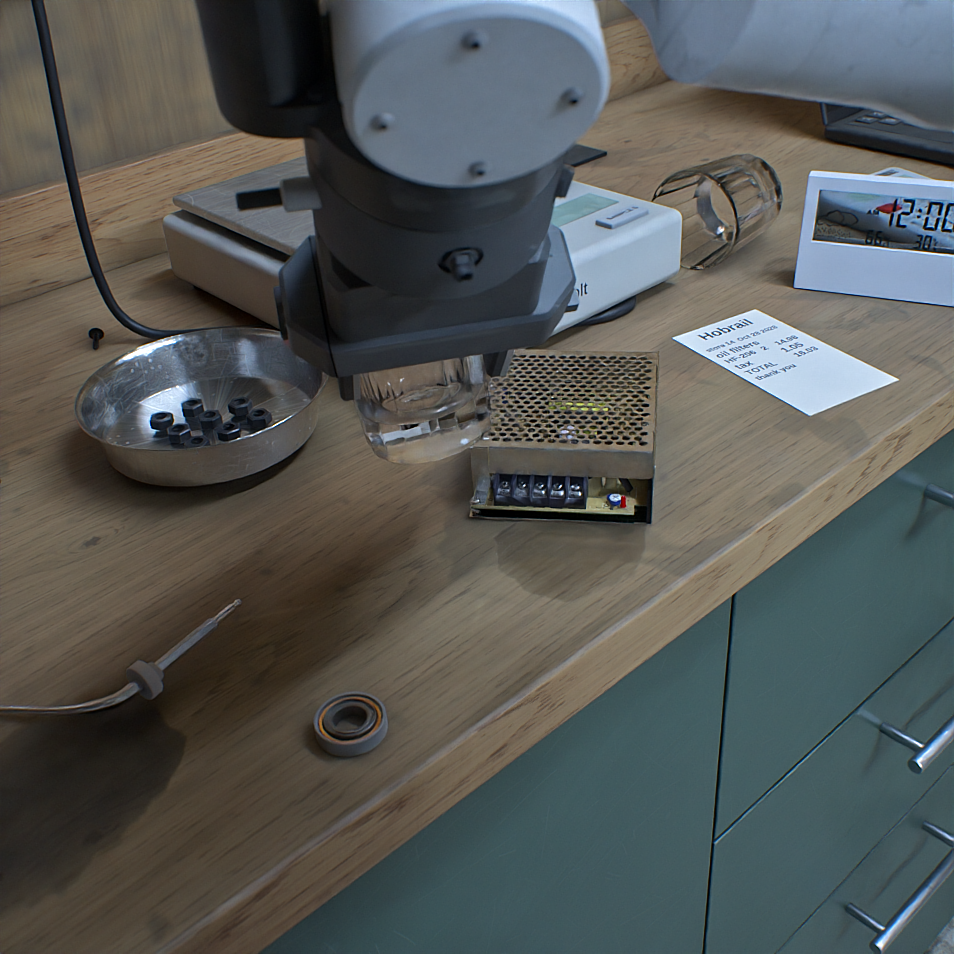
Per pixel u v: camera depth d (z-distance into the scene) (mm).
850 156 1065
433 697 496
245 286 808
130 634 545
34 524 631
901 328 762
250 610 555
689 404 695
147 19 907
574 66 263
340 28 269
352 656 522
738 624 639
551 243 467
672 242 813
